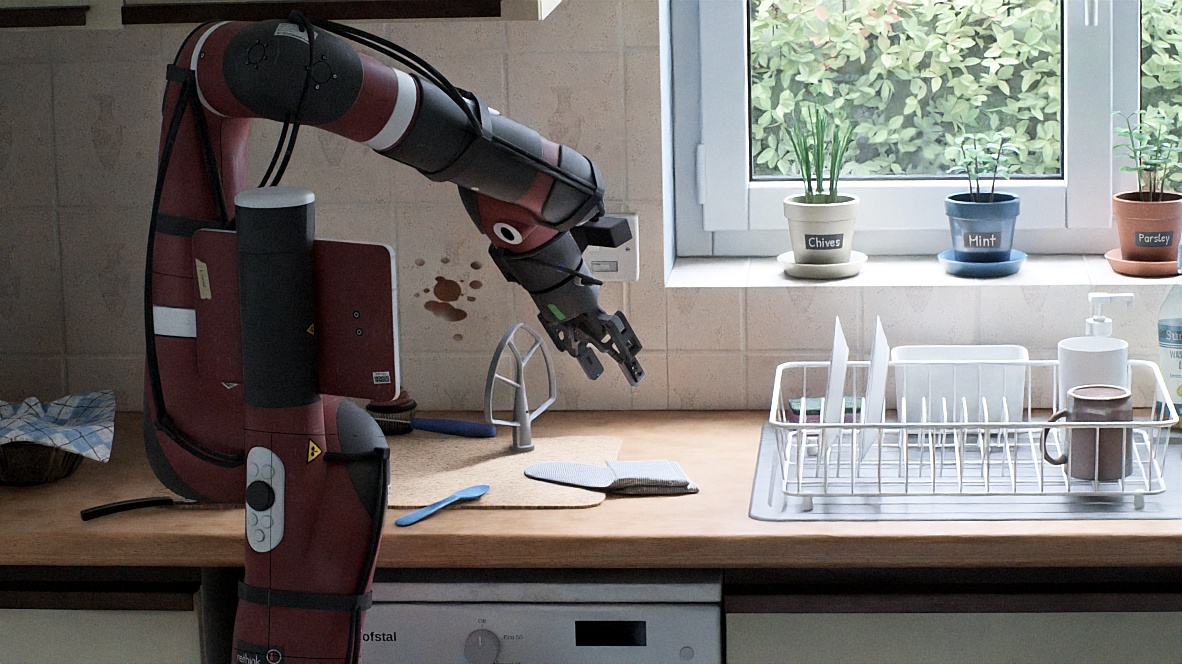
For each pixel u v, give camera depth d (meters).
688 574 3.568
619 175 4.047
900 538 3.485
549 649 3.552
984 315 4.043
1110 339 3.808
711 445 3.915
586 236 3.714
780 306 4.064
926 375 3.911
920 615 3.525
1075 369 3.750
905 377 3.878
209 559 3.557
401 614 3.559
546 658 3.555
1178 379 3.908
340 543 3.252
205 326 3.314
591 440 3.938
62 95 4.088
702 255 4.271
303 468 3.233
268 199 3.177
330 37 3.281
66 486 3.782
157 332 3.393
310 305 3.217
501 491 3.699
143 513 3.650
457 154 3.379
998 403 3.912
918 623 3.527
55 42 4.074
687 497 3.668
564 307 3.687
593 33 4.012
